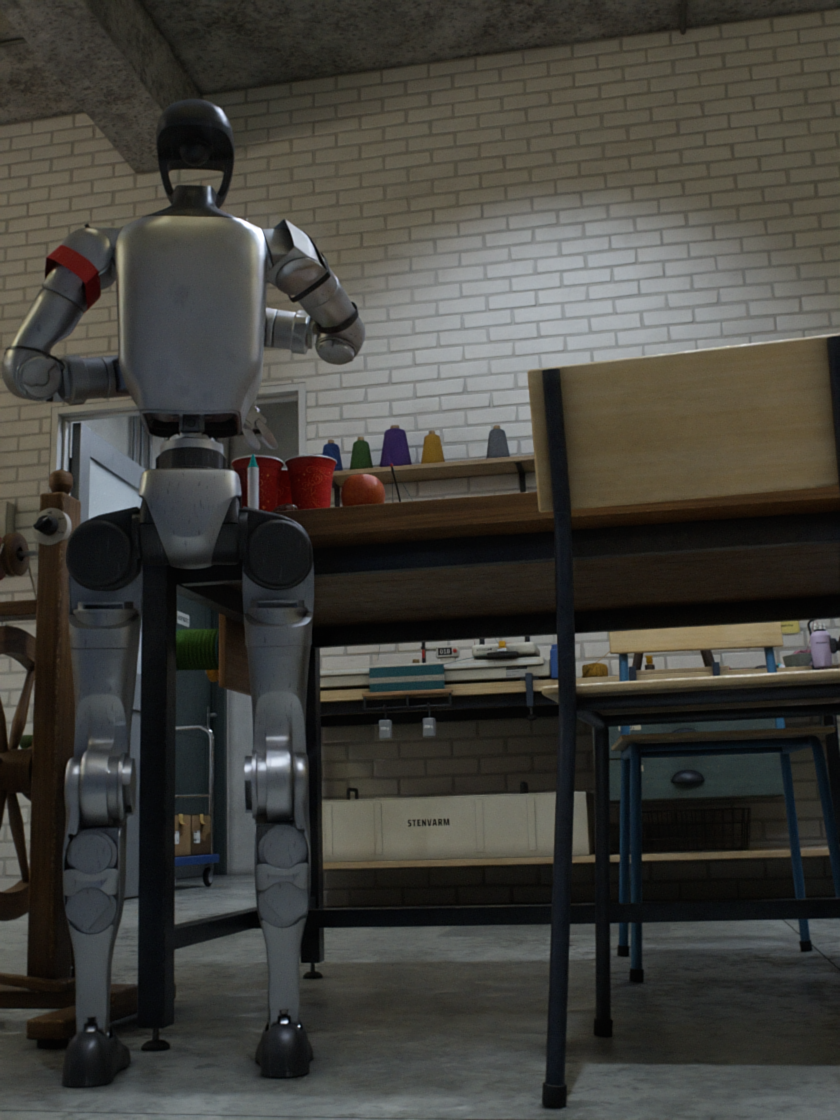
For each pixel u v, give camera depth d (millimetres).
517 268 4942
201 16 4846
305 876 1569
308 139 5231
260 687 1647
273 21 4892
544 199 4977
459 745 4626
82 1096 1411
